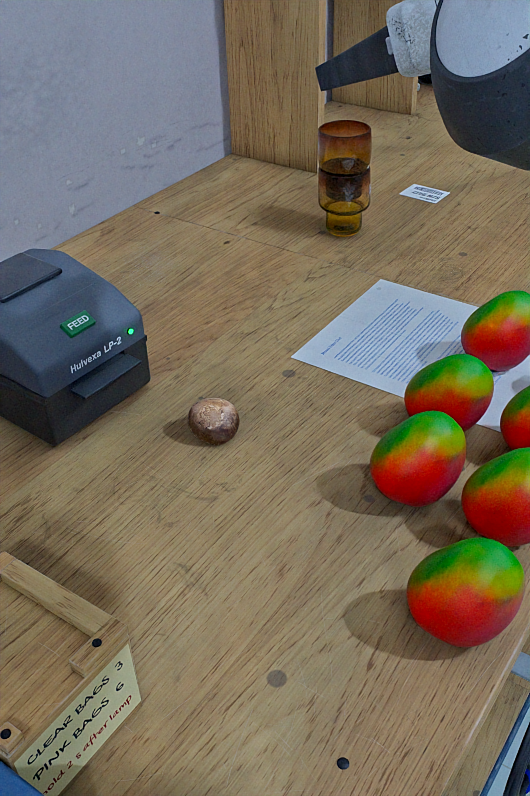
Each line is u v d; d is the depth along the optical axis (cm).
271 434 81.4
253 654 61.0
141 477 76.8
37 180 111.0
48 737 49.2
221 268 109.3
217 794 52.6
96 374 80.2
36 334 76.6
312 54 124.1
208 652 61.2
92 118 115.6
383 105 158.7
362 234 116.3
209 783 53.2
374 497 73.9
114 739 55.8
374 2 149.4
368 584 66.0
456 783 119.2
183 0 123.0
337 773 53.5
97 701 52.5
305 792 52.6
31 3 101.4
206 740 55.6
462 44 32.1
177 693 58.5
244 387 87.8
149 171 128.9
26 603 55.3
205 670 60.0
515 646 60.9
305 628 62.7
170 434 81.8
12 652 52.2
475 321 85.8
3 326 76.4
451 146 142.8
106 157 120.3
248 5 126.1
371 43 55.9
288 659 60.5
